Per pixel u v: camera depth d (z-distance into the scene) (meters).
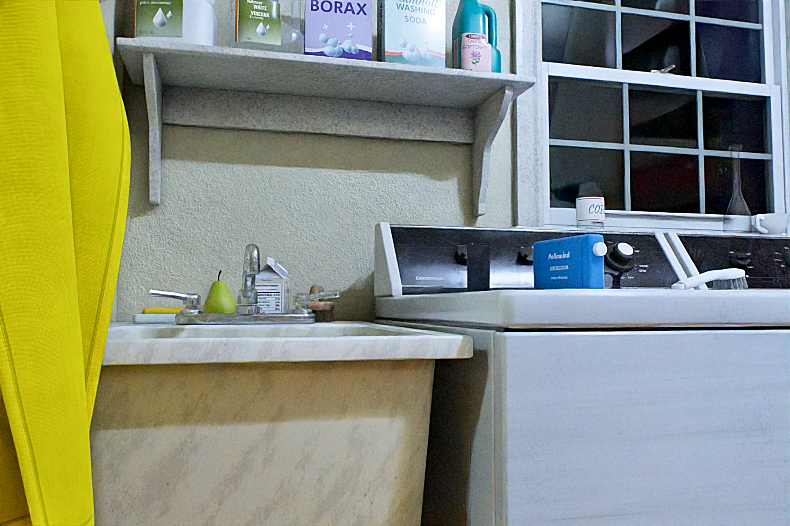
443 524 0.958
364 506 0.790
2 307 0.577
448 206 1.645
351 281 1.572
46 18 0.628
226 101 1.505
